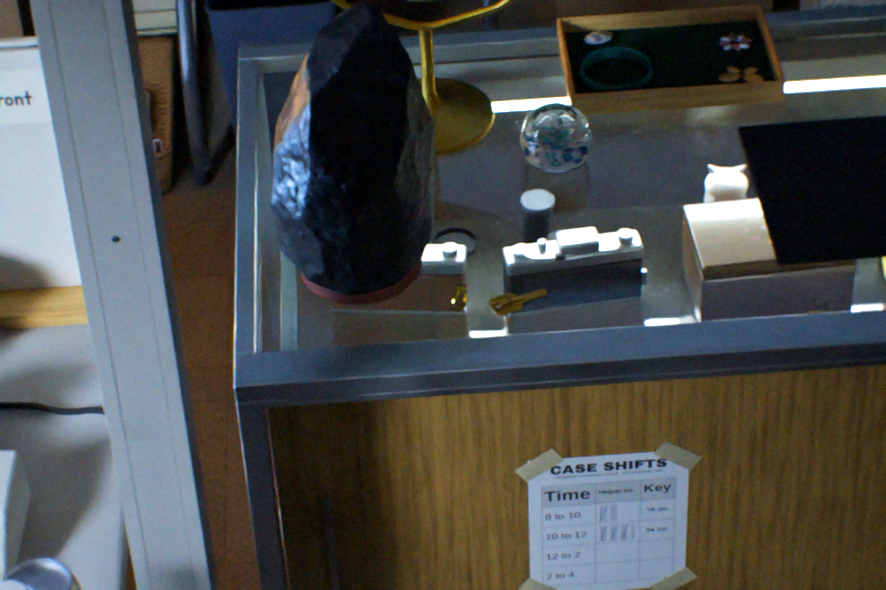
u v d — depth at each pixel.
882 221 1.994
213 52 3.997
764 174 2.052
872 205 2.012
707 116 3.797
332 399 1.893
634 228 3.576
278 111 3.687
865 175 2.045
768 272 2.197
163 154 3.623
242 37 3.581
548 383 1.897
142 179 1.618
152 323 1.702
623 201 3.630
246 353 1.909
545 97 2.250
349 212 1.839
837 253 1.963
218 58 3.615
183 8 3.566
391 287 1.937
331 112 1.810
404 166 1.860
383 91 1.833
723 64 2.185
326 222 1.847
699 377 1.904
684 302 3.435
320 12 3.561
